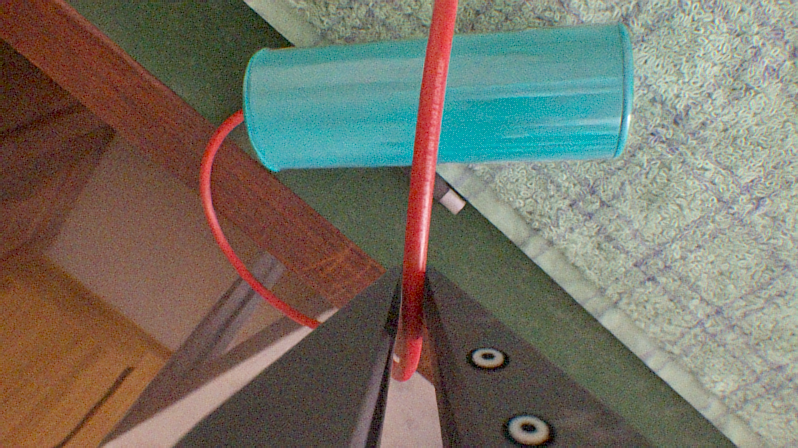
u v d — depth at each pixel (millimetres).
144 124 232
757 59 172
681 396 240
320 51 172
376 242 236
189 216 1119
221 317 696
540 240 215
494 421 64
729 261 204
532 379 71
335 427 63
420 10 186
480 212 220
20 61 588
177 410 481
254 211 241
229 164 232
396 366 138
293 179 230
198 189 241
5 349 1030
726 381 227
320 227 237
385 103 161
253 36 206
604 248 211
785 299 206
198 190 241
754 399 228
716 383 228
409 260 98
